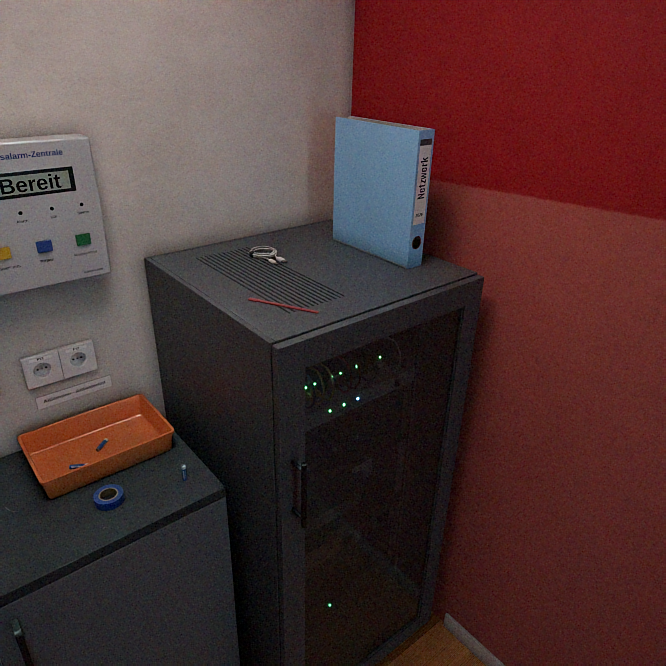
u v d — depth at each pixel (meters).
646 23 1.004
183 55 1.283
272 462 1.152
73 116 1.187
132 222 1.352
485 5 1.230
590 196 1.168
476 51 1.277
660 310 1.123
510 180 1.301
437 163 1.451
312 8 1.442
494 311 1.441
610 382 1.248
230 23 1.323
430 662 1.861
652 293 1.126
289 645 1.409
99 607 1.182
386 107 1.532
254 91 1.426
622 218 1.130
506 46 1.219
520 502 1.553
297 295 1.213
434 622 1.990
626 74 1.052
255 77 1.413
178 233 1.439
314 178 1.647
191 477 1.313
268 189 1.561
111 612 1.209
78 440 1.417
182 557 1.283
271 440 1.127
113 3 1.156
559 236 1.246
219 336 1.181
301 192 1.636
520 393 1.449
